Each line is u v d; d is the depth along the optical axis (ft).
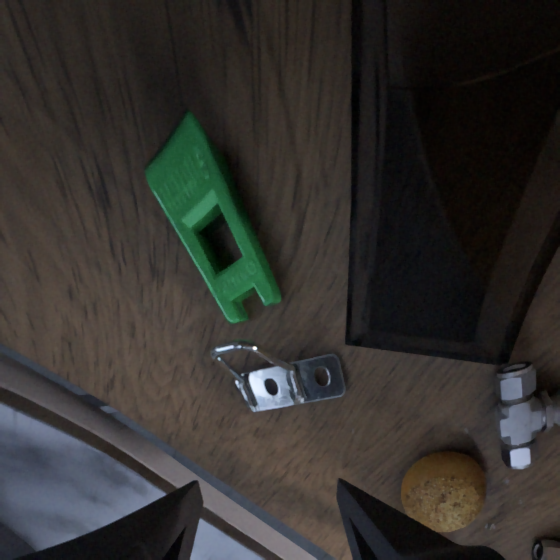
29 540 1.198
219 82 0.553
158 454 1.027
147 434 4.347
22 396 0.896
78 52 0.587
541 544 0.879
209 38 0.545
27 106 0.627
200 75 0.557
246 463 0.929
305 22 0.522
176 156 0.549
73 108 0.610
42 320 0.787
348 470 0.885
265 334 0.701
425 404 0.739
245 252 0.576
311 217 0.577
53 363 0.842
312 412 0.797
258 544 1.092
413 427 0.778
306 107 0.538
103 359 0.806
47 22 0.588
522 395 0.616
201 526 1.021
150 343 0.758
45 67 0.604
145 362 0.788
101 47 0.578
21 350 0.841
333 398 0.766
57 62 0.598
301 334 0.690
